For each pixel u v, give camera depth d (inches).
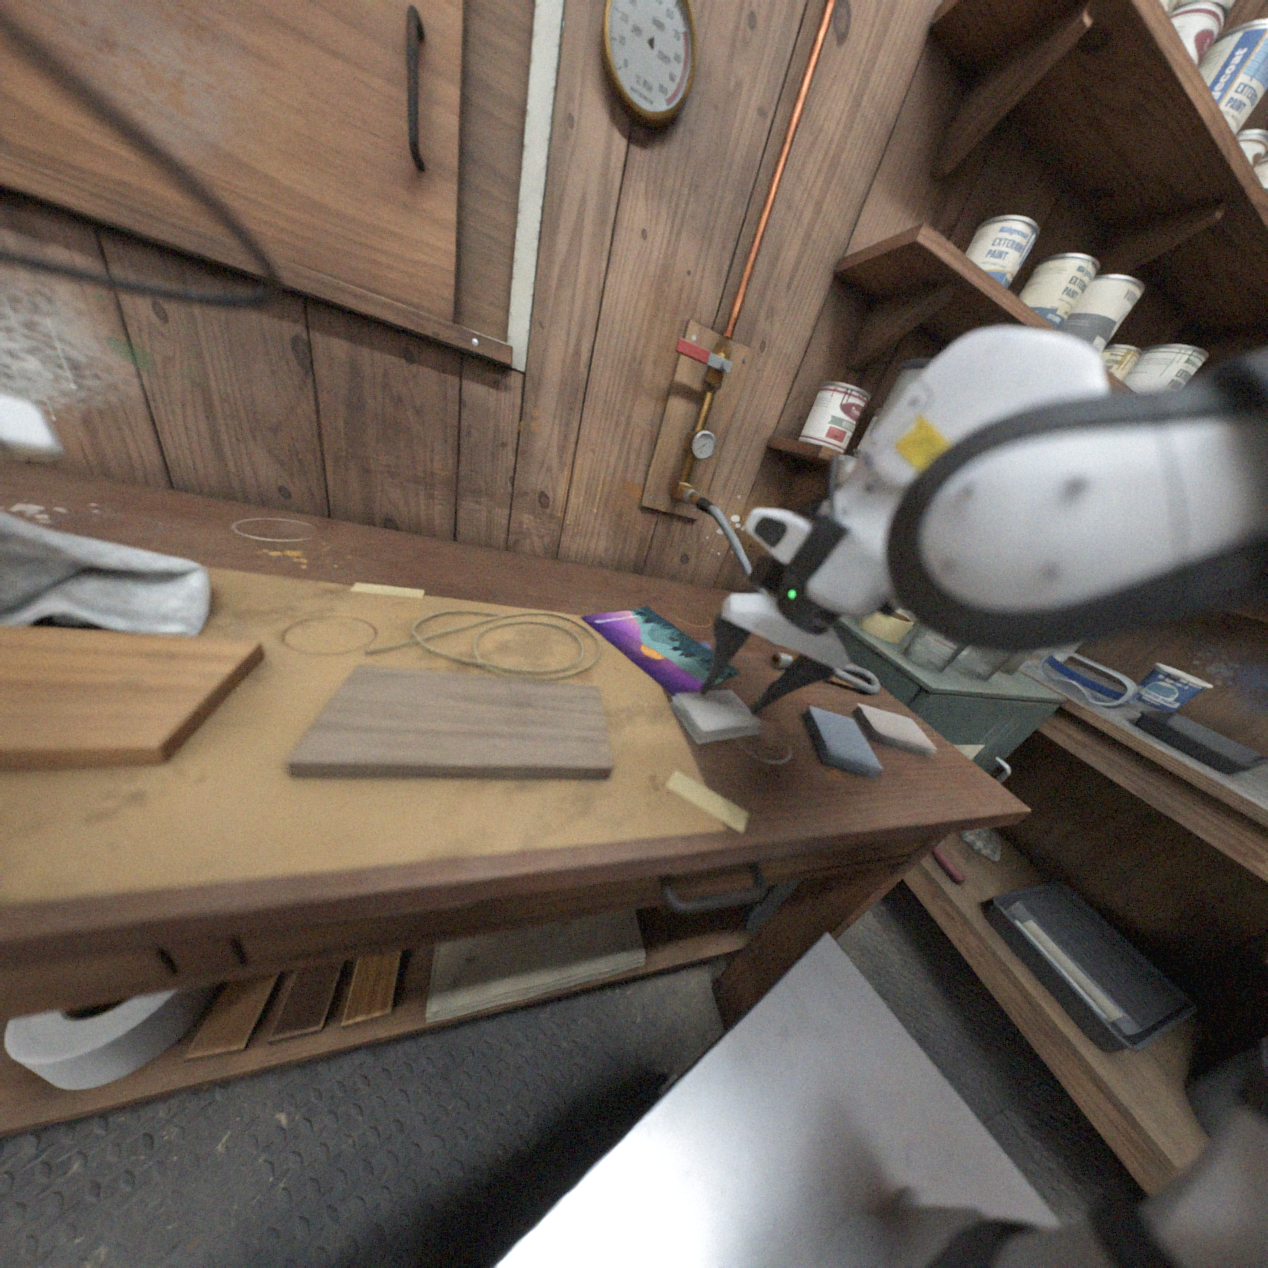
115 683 10.04
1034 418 5.52
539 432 25.28
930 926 49.41
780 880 17.81
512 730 12.57
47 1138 21.71
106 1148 21.95
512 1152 25.73
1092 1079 29.09
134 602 12.61
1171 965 37.23
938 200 24.41
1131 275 30.51
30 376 18.34
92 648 10.73
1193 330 34.87
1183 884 37.08
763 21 18.64
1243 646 35.43
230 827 8.64
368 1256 21.46
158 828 8.26
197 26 14.59
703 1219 10.09
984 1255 7.48
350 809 9.70
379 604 17.72
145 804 8.56
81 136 15.14
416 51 15.35
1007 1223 7.94
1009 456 5.52
